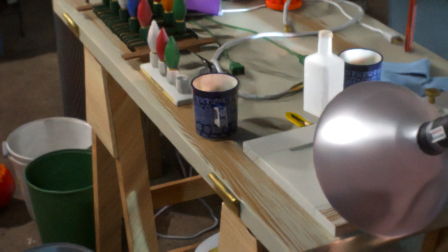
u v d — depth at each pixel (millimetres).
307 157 1432
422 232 1316
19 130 2852
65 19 2108
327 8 2074
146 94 1676
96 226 2450
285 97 1655
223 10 2057
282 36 1912
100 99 2068
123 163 2080
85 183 2696
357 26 1970
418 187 1112
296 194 1331
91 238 2557
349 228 1258
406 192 1114
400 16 3657
